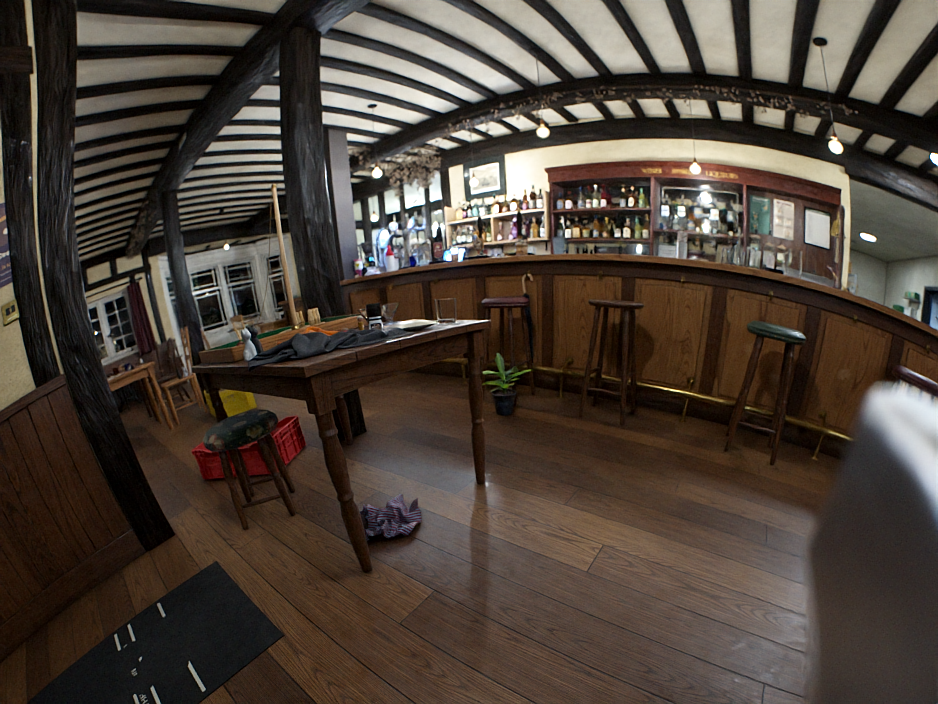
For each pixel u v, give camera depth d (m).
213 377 1.316
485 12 0.930
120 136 1.056
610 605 1.058
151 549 1.404
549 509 1.493
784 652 0.825
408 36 1.182
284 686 0.873
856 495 0.067
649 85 1.579
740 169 2.080
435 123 2.735
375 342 0.959
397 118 2.636
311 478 1.857
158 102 0.955
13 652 0.794
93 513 1.140
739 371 1.984
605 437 2.067
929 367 1.081
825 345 1.542
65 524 1.029
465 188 3.957
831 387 1.633
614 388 2.587
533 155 3.283
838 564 0.069
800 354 1.673
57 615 1.018
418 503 1.587
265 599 1.145
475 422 1.506
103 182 1.571
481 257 2.874
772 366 1.831
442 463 1.888
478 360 1.367
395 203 6.147
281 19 0.626
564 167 3.043
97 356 0.965
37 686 0.709
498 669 0.910
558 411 2.458
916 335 1.064
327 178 2.927
